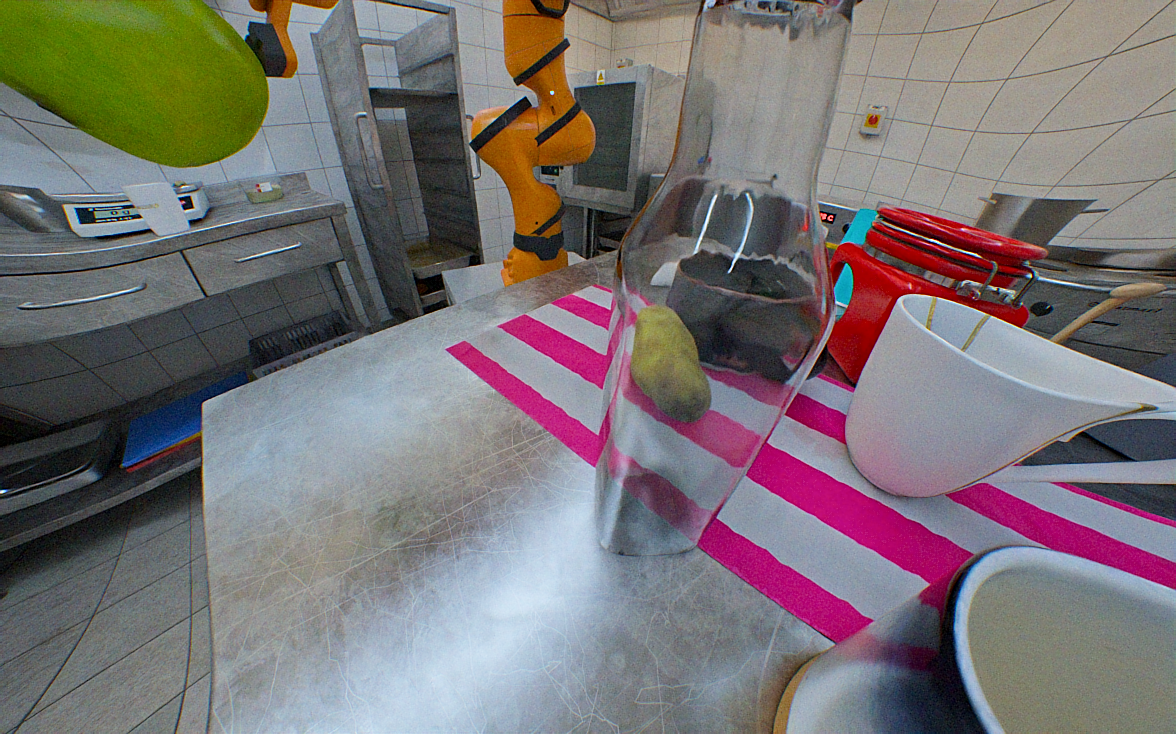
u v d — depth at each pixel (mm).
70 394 912
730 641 102
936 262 174
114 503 717
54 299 537
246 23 885
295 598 105
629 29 2012
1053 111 965
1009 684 62
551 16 432
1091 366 94
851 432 158
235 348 1311
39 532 646
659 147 1742
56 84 72
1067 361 100
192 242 676
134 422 894
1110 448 170
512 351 254
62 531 782
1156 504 138
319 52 1049
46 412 891
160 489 927
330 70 1051
